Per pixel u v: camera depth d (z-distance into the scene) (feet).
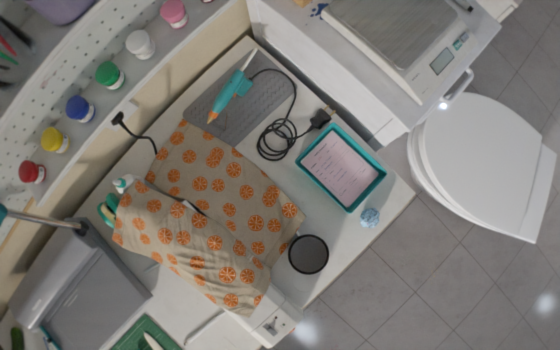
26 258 2.375
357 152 2.550
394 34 1.788
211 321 2.455
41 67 0.908
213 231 2.301
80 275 2.347
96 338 2.309
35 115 1.381
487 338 4.784
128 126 2.414
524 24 5.167
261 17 2.275
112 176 2.569
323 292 4.899
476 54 1.931
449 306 4.844
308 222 2.525
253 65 2.606
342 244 2.510
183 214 2.303
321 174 2.523
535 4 5.203
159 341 2.462
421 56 1.818
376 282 4.895
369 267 4.913
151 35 1.590
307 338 4.848
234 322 2.479
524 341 4.756
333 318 4.865
